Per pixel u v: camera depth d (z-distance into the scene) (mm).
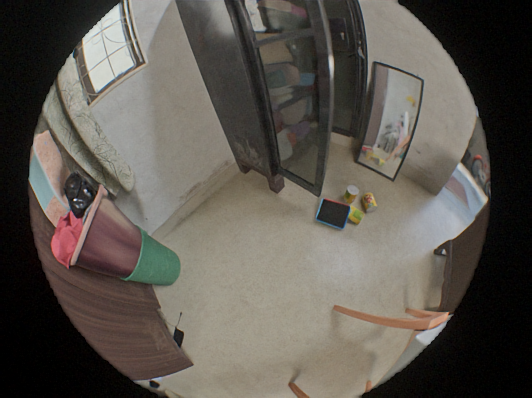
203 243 820
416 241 452
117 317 192
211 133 851
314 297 502
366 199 695
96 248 225
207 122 792
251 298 562
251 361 310
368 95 659
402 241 503
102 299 192
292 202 883
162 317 488
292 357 302
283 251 696
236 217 901
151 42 281
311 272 589
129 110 423
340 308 395
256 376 230
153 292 597
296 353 316
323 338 342
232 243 787
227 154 1029
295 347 343
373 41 320
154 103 507
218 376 220
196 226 917
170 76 484
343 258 586
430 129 385
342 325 360
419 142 519
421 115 401
